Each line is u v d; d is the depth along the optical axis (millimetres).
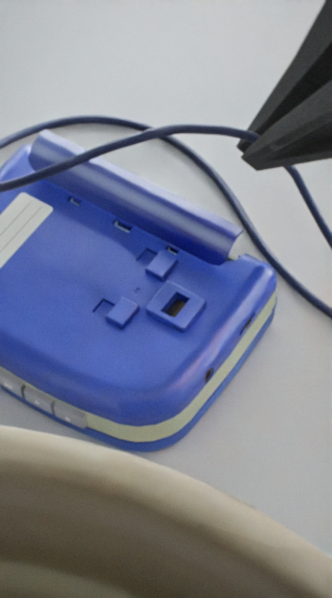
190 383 506
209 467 521
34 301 526
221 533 272
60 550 302
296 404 534
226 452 525
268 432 528
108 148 520
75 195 553
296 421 530
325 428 528
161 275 526
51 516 292
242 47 639
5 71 638
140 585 302
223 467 521
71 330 518
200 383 510
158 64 636
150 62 636
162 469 279
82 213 548
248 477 518
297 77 519
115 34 647
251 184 595
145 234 541
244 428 530
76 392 507
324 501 511
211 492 275
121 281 529
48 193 554
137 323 518
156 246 537
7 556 309
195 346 511
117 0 659
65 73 635
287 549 268
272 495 514
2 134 617
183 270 530
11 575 311
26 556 307
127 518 283
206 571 284
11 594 313
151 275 529
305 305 559
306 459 521
